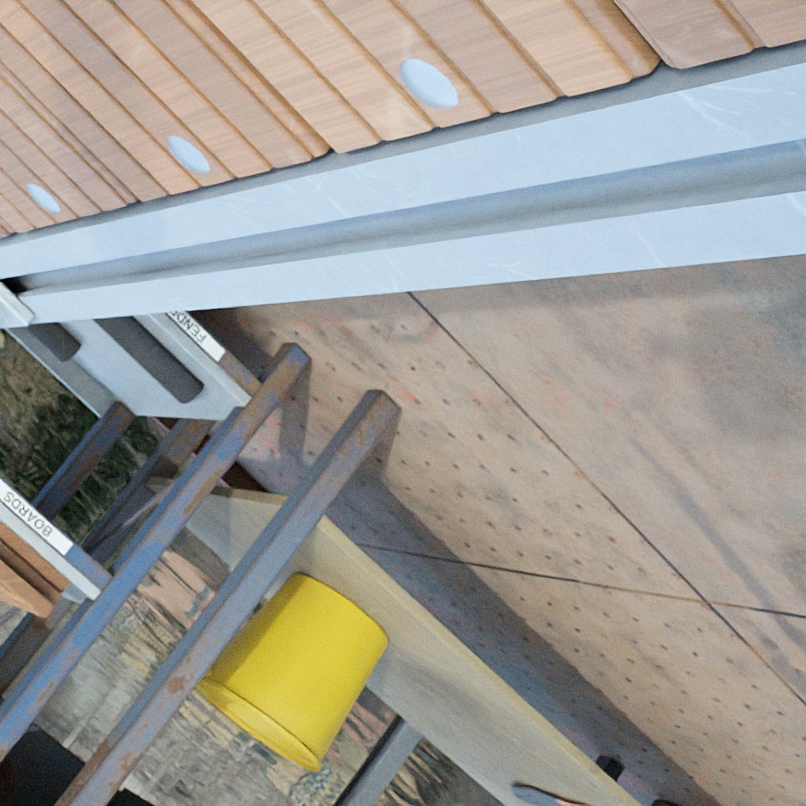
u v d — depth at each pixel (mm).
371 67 411
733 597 2202
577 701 3099
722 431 1839
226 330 2651
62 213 655
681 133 347
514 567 2687
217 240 568
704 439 1883
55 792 2723
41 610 2223
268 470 3151
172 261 652
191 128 510
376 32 396
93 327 2624
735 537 2042
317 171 478
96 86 532
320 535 2383
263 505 2452
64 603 2763
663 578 2309
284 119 469
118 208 630
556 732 2518
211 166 523
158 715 2197
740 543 2047
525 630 2933
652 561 2284
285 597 2609
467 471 2464
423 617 2422
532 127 383
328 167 473
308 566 2581
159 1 457
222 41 459
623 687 2844
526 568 2653
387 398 2415
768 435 1777
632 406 1936
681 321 1706
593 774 2545
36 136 604
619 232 395
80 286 724
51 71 546
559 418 2098
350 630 2562
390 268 496
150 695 2204
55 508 2809
